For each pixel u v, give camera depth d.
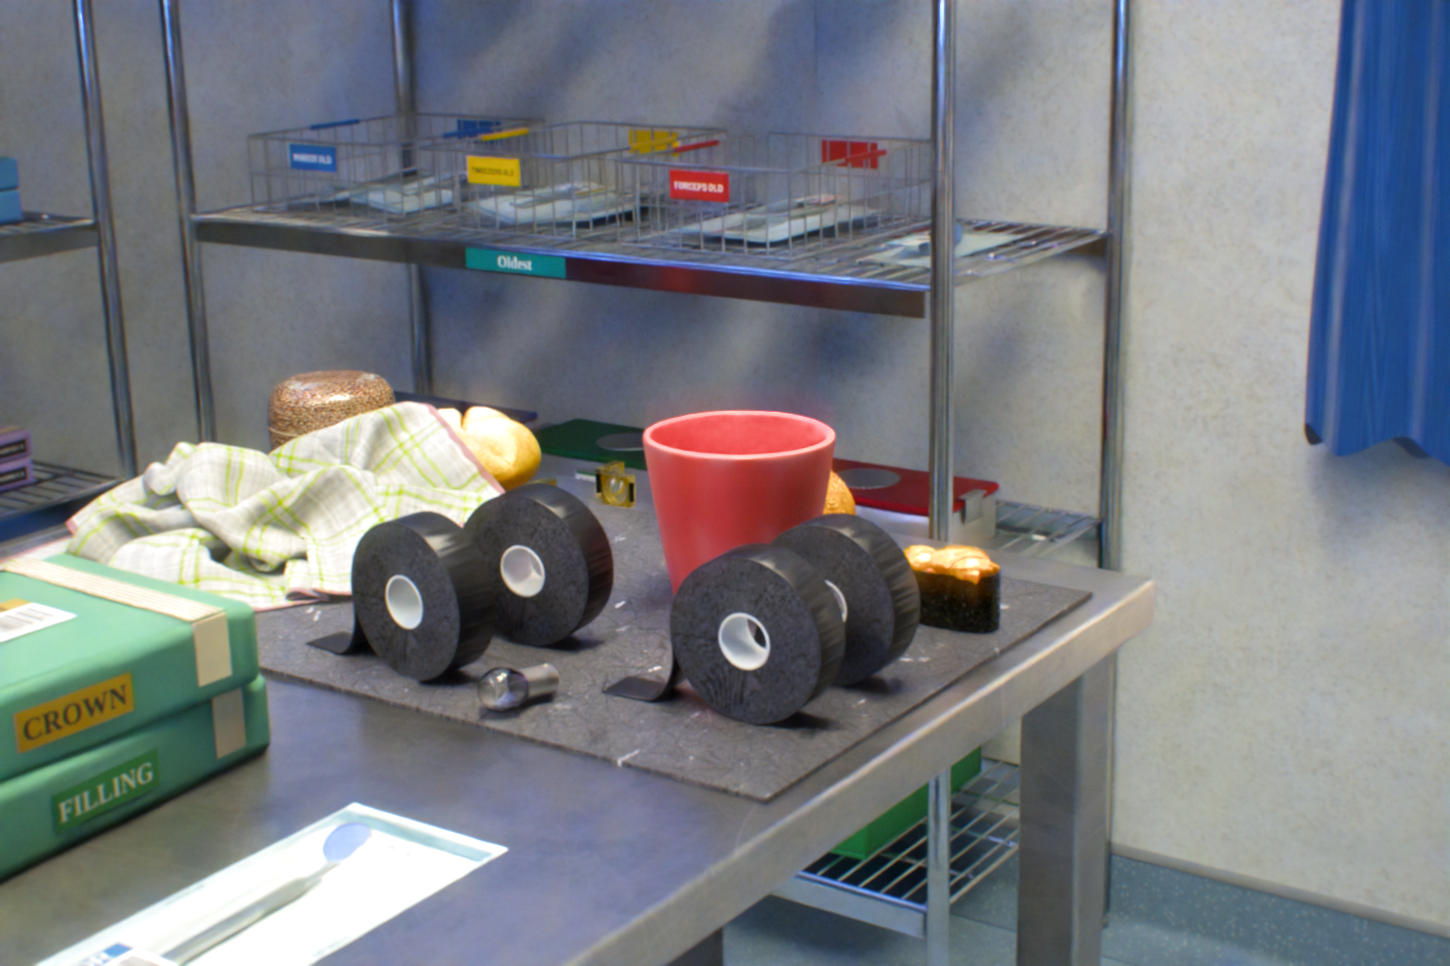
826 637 1.000
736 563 1.008
